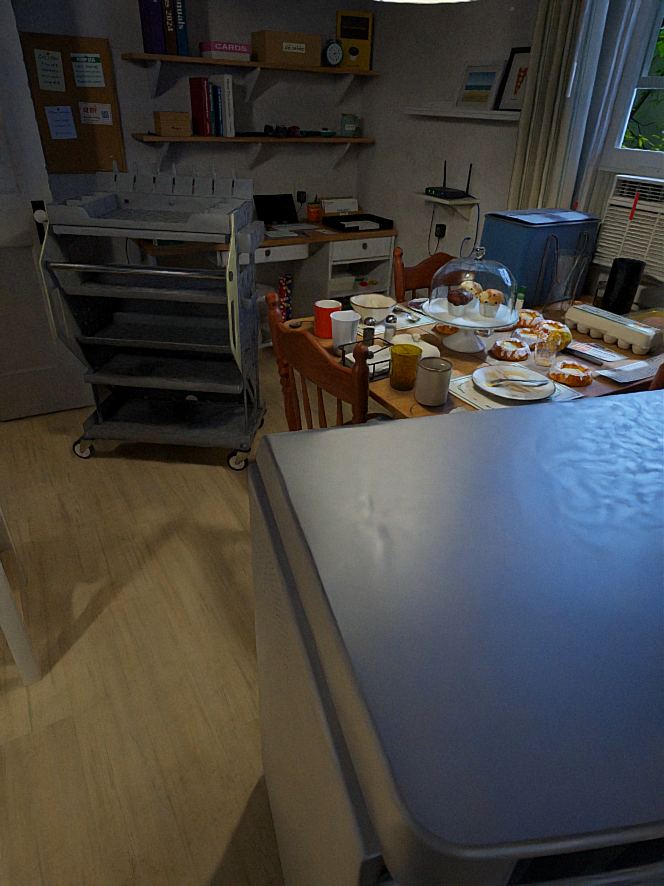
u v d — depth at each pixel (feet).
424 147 9.509
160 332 7.749
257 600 3.176
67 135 8.583
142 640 5.379
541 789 1.259
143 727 4.642
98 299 7.690
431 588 1.770
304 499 2.139
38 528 6.692
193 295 6.693
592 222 6.576
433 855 1.175
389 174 10.470
